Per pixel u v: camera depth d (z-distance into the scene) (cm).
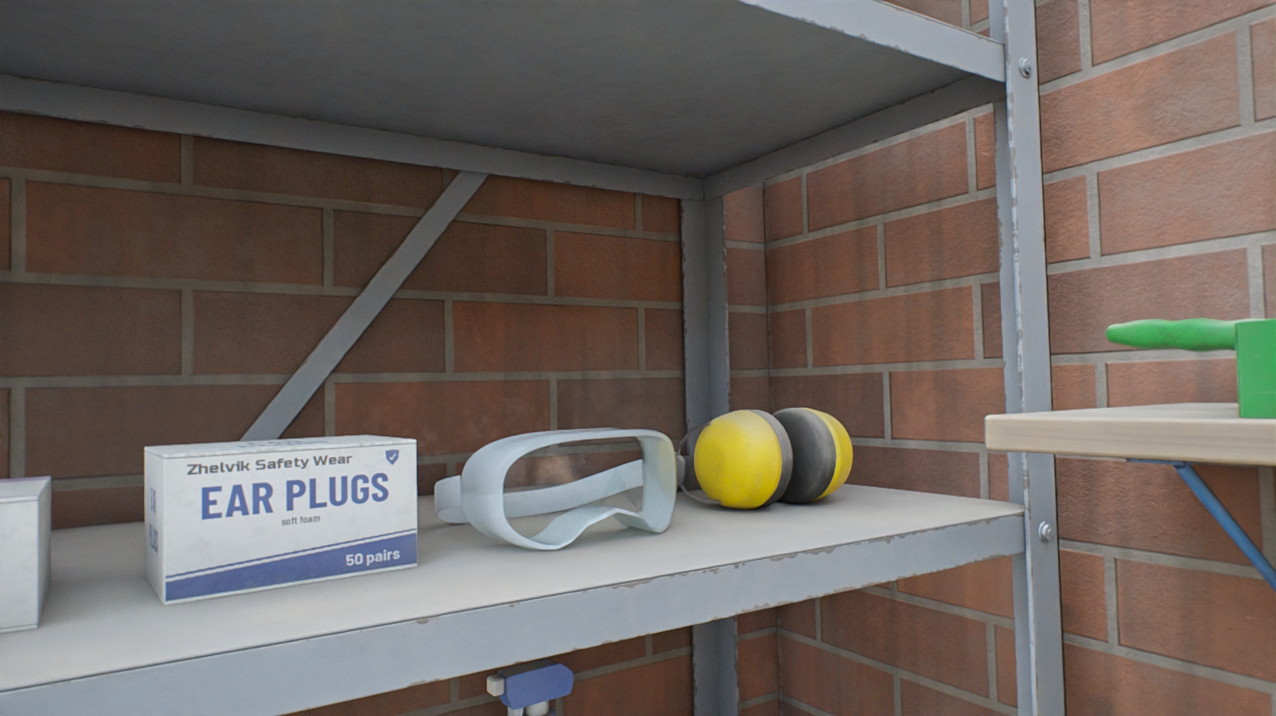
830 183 99.3
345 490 45.8
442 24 58.6
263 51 62.4
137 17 56.4
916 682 88.6
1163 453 42.2
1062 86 74.8
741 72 68.9
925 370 87.6
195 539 41.2
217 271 73.8
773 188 108.0
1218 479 64.2
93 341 68.5
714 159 94.9
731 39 62.3
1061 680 64.1
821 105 77.5
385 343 81.7
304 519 44.4
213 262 73.7
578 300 93.8
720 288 100.8
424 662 37.6
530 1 55.5
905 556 55.7
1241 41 62.9
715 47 63.7
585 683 92.1
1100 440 44.9
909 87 73.3
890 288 91.6
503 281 88.9
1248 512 62.5
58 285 67.4
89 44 60.4
